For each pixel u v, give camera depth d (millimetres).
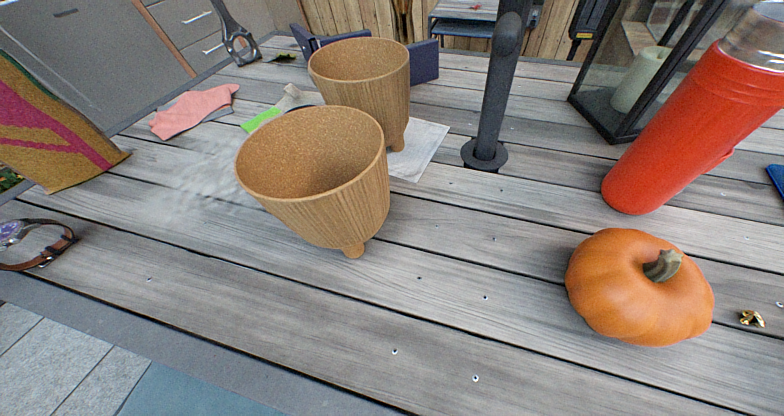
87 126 414
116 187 429
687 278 237
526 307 304
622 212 380
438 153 468
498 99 359
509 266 335
